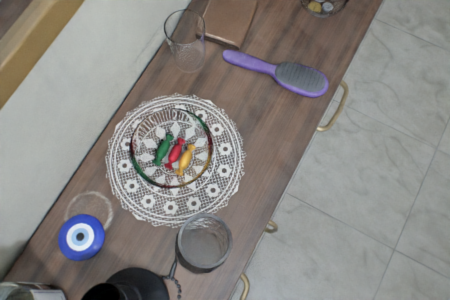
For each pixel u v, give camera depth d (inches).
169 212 29.09
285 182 29.73
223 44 32.90
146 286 26.07
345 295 57.89
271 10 34.10
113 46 27.51
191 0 35.44
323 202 61.85
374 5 34.17
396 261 59.23
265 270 58.99
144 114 31.40
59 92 24.47
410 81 67.76
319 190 62.41
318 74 31.59
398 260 59.27
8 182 24.10
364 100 66.80
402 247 59.80
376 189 62.39
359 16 33.86
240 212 29.10
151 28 31.21
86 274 27.92
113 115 32.31
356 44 33.08
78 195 29.56
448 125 65.39
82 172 30.07
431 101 66.66
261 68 31.88
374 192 62.25
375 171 63.23
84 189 29.69
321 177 63.01
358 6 34.15
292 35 33.37
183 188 29.65
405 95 67.01
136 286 25.32
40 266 28.10
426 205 61.60
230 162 30.21
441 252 59.54
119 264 28.10
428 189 62.33
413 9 71.91
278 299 57.80
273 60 32.70
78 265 28.10
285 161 30.20
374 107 66.42
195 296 27.44
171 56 32.88
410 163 63.57
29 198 26.96
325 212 61.41
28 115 22.87
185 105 31.60
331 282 58.43
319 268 59.02
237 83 32.12
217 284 27.66
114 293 26.15
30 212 27.90
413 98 66.84
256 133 30.87
